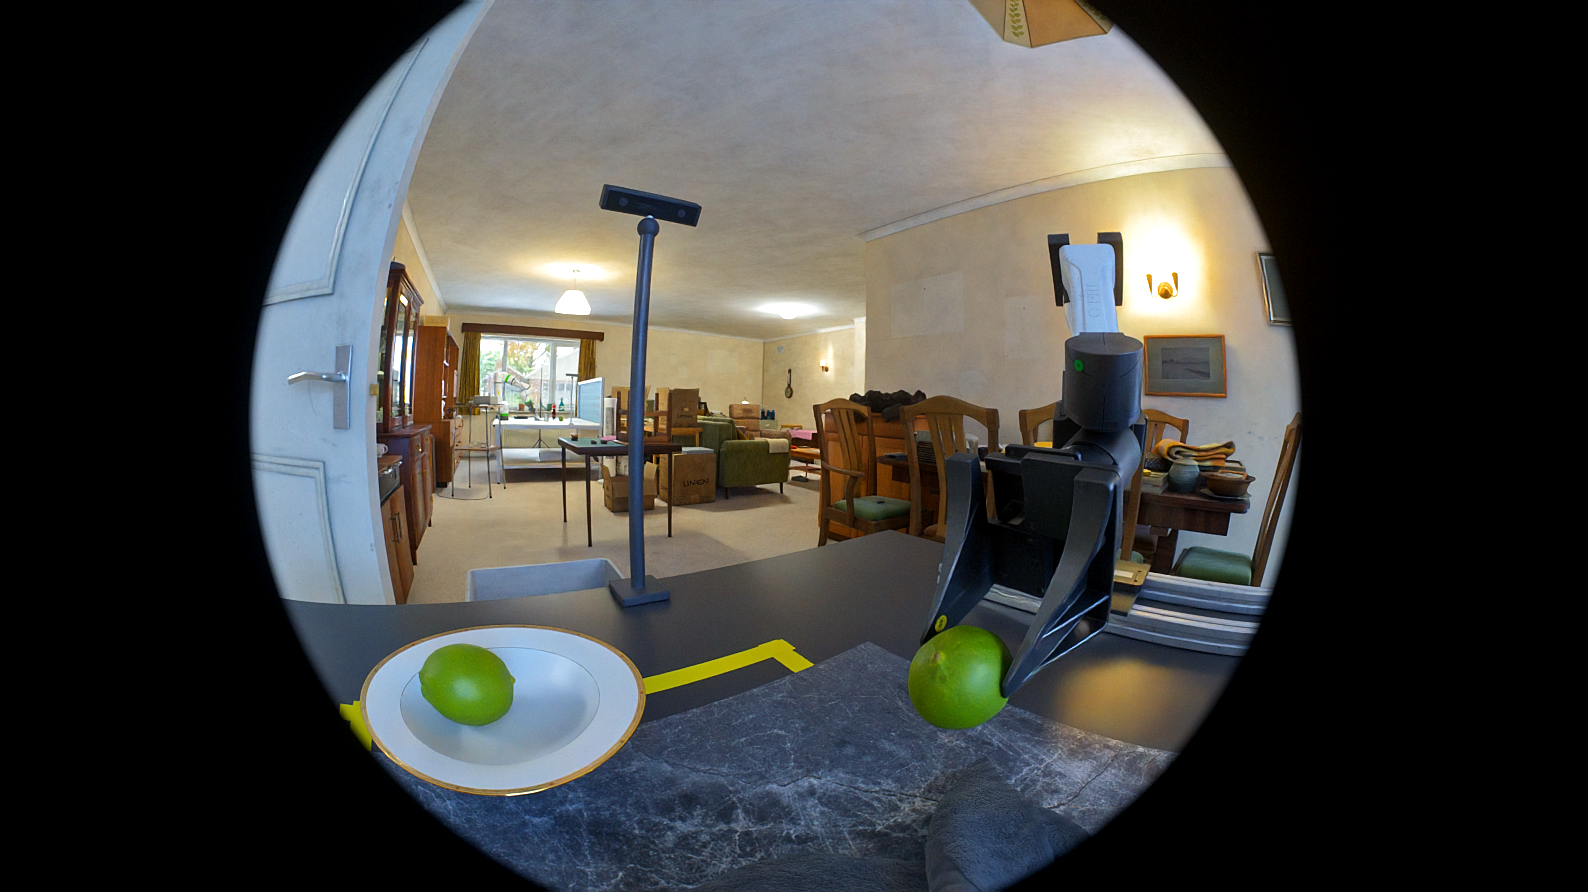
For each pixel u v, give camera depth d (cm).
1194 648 27.9
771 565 64.2
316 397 52.3
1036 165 208.6
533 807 16.5
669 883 13.1
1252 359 132.3
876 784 21.7
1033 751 22.2
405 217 252.8
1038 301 239.6
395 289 186.8
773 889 11.5
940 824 15.3
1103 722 23.2
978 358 276.3
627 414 297.1
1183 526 102.0
